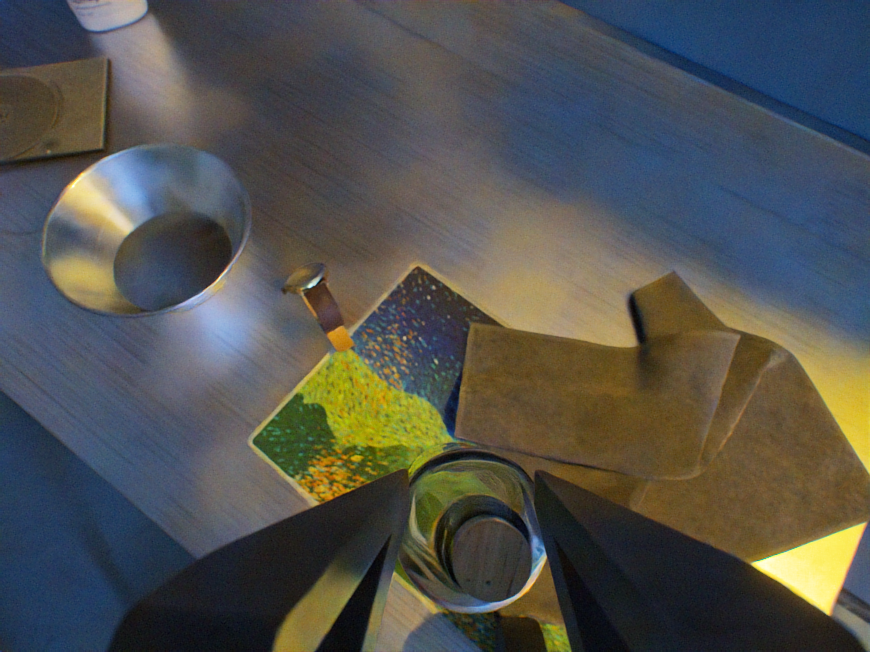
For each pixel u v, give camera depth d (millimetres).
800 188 545
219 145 625
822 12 445
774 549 453
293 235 579
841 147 494
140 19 703
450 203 592
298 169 611
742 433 493
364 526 103
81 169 614
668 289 547
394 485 126
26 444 1408
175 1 716
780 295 547
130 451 494
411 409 503
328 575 84
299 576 81
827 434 492
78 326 541
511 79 654
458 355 522
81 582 1284
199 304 544
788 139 516
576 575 114
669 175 604
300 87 658
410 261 566
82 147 616
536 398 494
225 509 474
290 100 650
